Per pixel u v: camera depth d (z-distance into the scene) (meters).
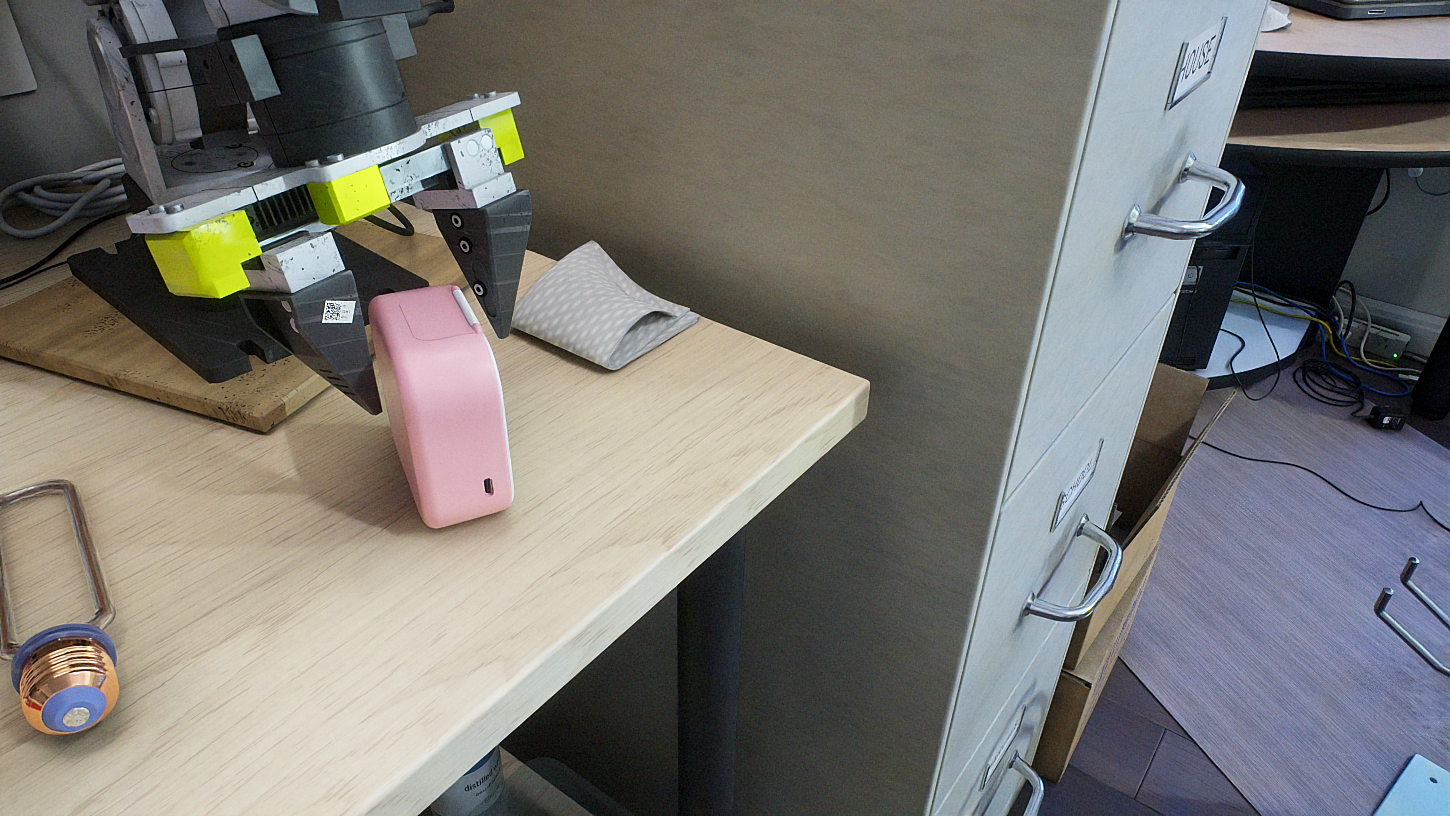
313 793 0.312
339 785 0.314
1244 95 1.317
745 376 0.524
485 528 0.418
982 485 0.549
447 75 0.668
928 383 0.541
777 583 0.695
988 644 0.676
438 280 0.580
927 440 0.559
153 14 0.449
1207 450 1.747
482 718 0.342
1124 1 0.417
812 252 0.549
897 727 0.685
